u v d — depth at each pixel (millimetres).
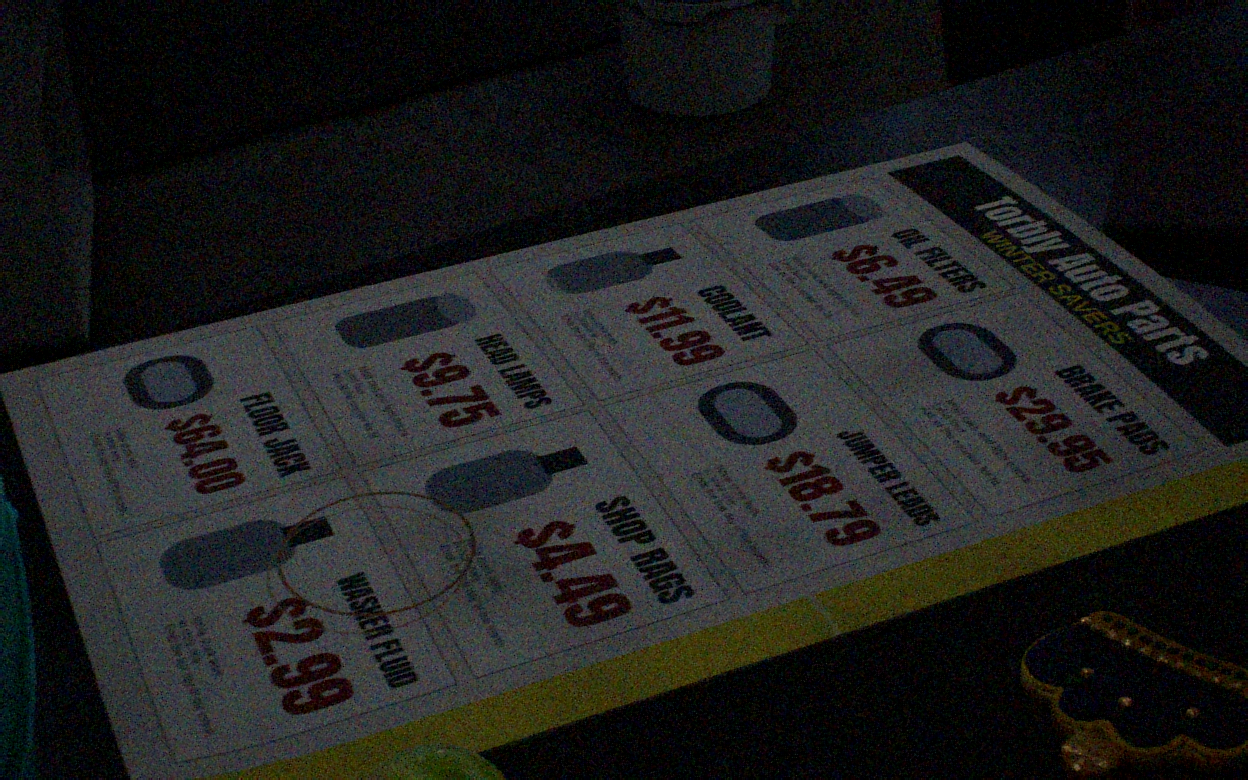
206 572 815
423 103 3539
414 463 874
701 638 778
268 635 782
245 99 3562
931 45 3680
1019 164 1108
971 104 1174
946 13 2474
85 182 3244
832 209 1063
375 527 837
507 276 1016
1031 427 885
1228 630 777
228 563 819
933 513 837
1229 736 715
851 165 1113
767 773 719
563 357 943
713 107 3446
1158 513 836
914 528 830
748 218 1059
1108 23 2327
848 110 3462
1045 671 747
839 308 972
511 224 1068
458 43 3739
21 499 873
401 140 3418
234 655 773
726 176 1107
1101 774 706
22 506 869
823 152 1128
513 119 3473
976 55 2465
